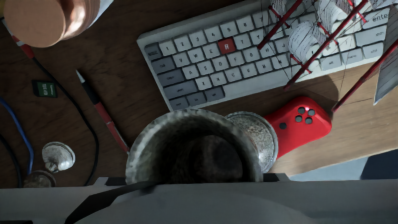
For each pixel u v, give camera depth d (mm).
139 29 617
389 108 629
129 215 83
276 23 565
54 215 130
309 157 678
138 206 87
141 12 606
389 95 620
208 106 658
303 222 87
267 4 561
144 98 663
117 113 680
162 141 235
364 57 585
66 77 662
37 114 696
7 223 87
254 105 649
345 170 1009
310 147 670
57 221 128
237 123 343
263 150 338
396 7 540
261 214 83
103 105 676
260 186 186
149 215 81
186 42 586
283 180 228
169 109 651
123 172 728
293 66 590
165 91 625
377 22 551
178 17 603
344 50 577
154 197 90
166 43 589
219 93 619
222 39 583
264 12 557
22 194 183
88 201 134
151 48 594
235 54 588
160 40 597
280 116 631
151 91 657
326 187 184
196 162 298
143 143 229
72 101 672
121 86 659
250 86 610
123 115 680
